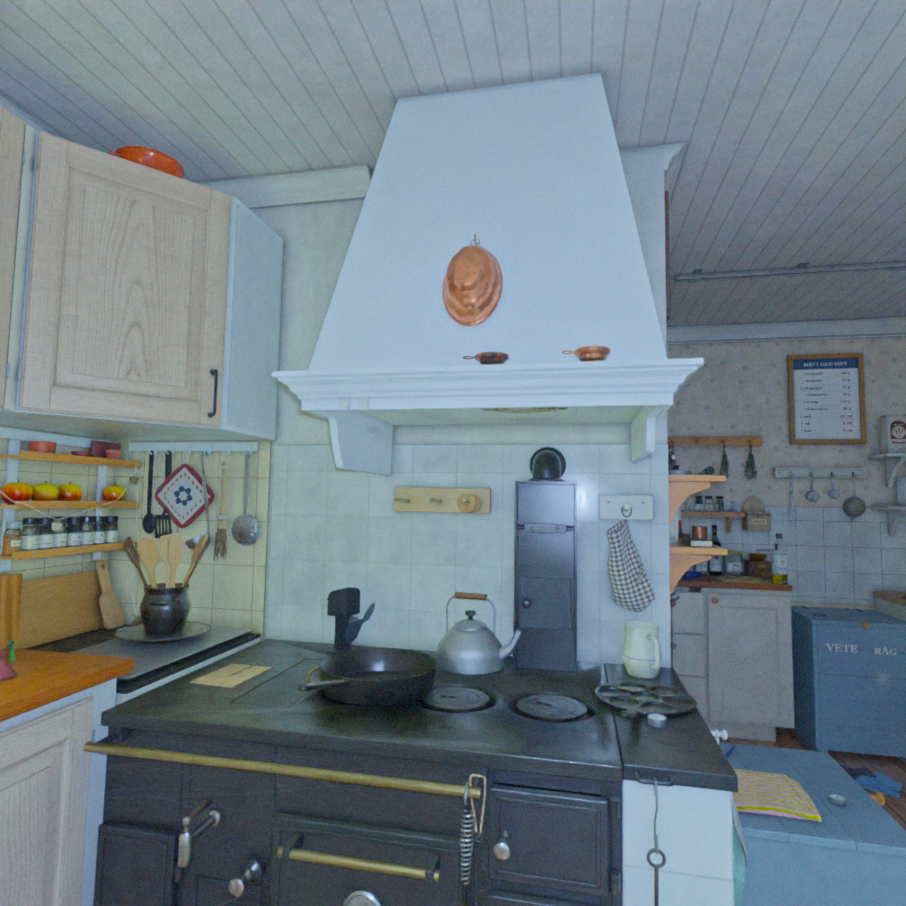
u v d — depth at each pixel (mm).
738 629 3271
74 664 1356
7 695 1142
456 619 1886
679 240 2565
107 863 1280
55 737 1228
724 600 3291
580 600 1813
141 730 1313
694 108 1710
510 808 1117
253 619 2030
